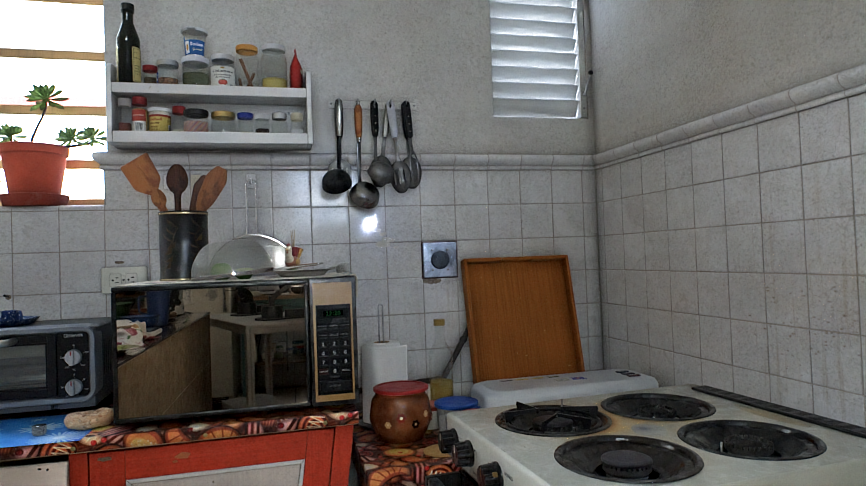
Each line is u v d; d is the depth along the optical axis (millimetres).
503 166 1923
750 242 1362
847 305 1134
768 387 1324
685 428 1041
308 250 1771
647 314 1751
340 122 1766
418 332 1845
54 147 1615
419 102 1877
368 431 1569
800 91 1195
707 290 1503
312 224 1776
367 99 1836
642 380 1614
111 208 1644
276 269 1418
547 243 1961
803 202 1224
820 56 1183
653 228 1711
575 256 1984
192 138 1607
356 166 1807
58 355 1348
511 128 1950
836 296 1156
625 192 1841
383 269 1824
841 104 1134
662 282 1678
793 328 1255
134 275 1645
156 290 1235
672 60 1619
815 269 1199
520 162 1931
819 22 1183
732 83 1411
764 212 1321
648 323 1747
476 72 1927
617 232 1891
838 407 1159
